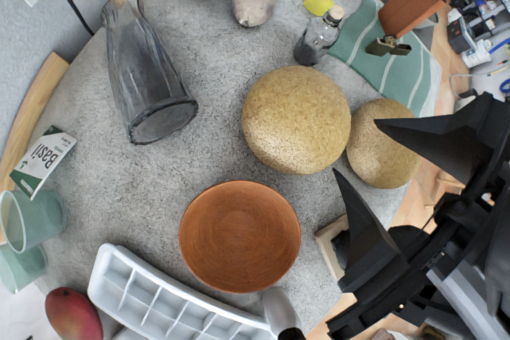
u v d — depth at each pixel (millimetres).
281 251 205
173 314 194
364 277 68
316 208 246
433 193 1374
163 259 215
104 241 202
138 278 205
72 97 200
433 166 1383
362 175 231
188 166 225
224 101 234
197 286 219
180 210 222
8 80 107
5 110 123
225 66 236
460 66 1620
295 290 238
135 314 190
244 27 242
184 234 179
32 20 95
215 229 216
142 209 214
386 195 265
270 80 186
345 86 260
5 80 101
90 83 206
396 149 195
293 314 175
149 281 207
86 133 204
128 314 182
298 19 255
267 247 217
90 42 205
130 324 169
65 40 179
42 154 160
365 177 228
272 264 202
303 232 243
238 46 240
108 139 210
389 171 202
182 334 205
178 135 225
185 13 230
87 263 194
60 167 194
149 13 221
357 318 71
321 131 179
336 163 253
